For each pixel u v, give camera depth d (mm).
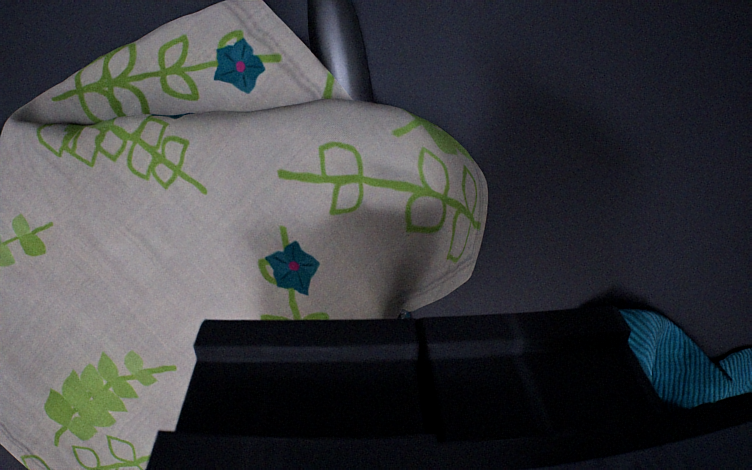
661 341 203
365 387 54
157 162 156
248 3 155
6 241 159
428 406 59
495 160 187
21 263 163
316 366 57
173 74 161
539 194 191
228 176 156
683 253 204
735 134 200
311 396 53
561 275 197
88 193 157
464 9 178
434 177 153
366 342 57
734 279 210
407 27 177
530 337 58
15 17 157
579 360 57
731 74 195
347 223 153
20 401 169
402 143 152
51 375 173
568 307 199
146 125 153
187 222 166
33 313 169
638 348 185
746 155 202
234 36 157
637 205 197
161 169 157
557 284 197
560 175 191
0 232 157
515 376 55
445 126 184
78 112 163
